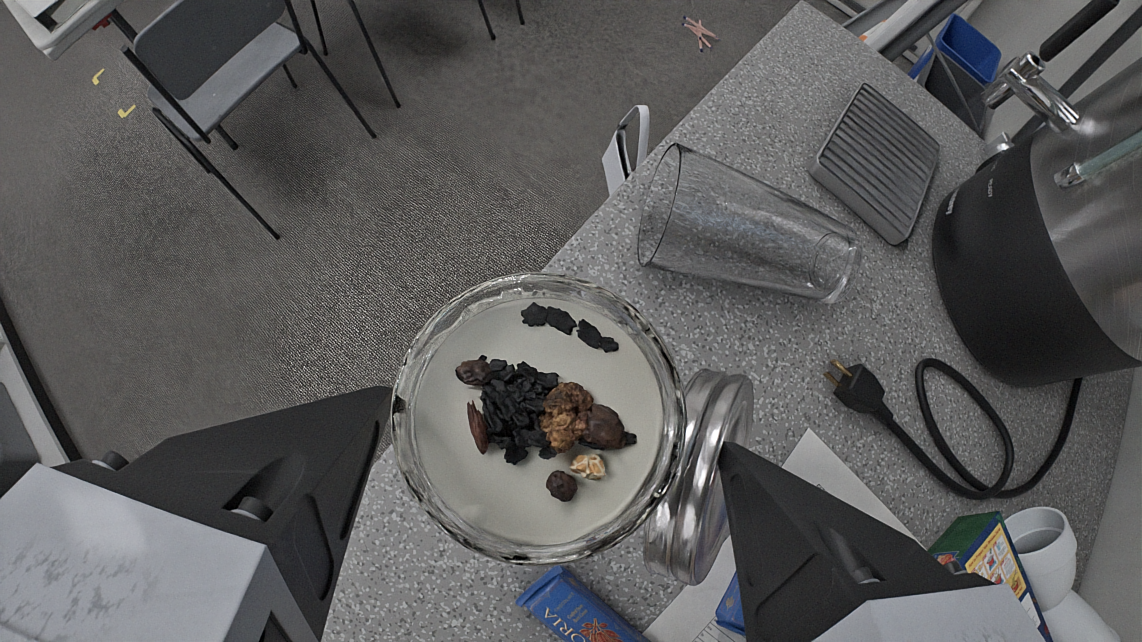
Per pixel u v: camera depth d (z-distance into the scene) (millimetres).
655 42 1560
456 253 1310
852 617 59
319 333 1239
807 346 329
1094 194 191
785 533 84
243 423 77
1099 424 323
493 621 275
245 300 1253
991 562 214
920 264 354
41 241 1279
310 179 1360
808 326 333
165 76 660
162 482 53
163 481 54
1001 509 300
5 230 1286
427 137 1408
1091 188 192
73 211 1315
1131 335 196
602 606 266
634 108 1044
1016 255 257
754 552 94
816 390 321
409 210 1340
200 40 674
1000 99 238
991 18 1328
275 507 63
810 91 396
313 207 1335
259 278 1272
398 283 1283
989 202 283
